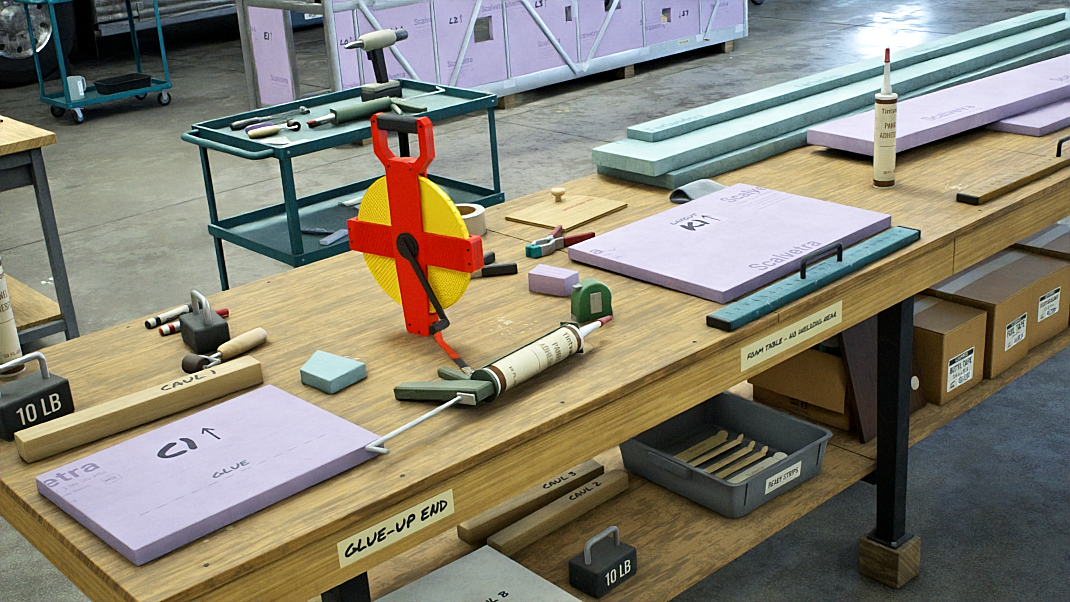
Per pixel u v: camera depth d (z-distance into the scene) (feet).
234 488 5.735
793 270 8.100
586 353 7.108
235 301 8.272
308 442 6.118
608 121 25.159
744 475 9.710
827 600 9.779
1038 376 13.188
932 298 11.104
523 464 6.364
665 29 29.466
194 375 6.865
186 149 25.357
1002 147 10.528
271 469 5.884
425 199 7.167
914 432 10.217
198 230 20.081
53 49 33.724
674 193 9.739
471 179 21.812
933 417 10.437
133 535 5.402
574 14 27.457
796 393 10.502
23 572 10.909
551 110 26.418
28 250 19.702
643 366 6.892
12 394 6.583
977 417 12.430
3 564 11.052
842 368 10.142
